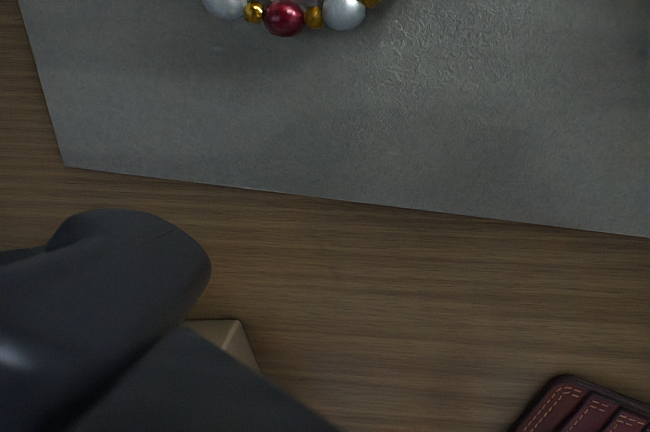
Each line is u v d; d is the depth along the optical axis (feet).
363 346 0.618
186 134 0.493
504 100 0.454
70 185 0.543
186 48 0.454
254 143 0.492
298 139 0.487
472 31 0.429
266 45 0.447
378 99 0.462
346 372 0.641
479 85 0.450
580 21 0.419
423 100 0.460
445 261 0.552
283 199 0.531
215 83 0.467
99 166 0.517
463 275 0.558
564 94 0.448
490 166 0.485
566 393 0.612
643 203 0.491
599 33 0.422
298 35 0.426
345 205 0.529
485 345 0.603
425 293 0.574
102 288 0.214
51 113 0.493
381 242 0.547
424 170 0.492
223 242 0.562
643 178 0.479
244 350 0.615
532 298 0.566
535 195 0.495
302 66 0.454
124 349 0.184
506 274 0.554
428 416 0.667
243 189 0.529
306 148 0.490
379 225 0.537
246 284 0.587
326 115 0.473
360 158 0.491
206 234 0.559
